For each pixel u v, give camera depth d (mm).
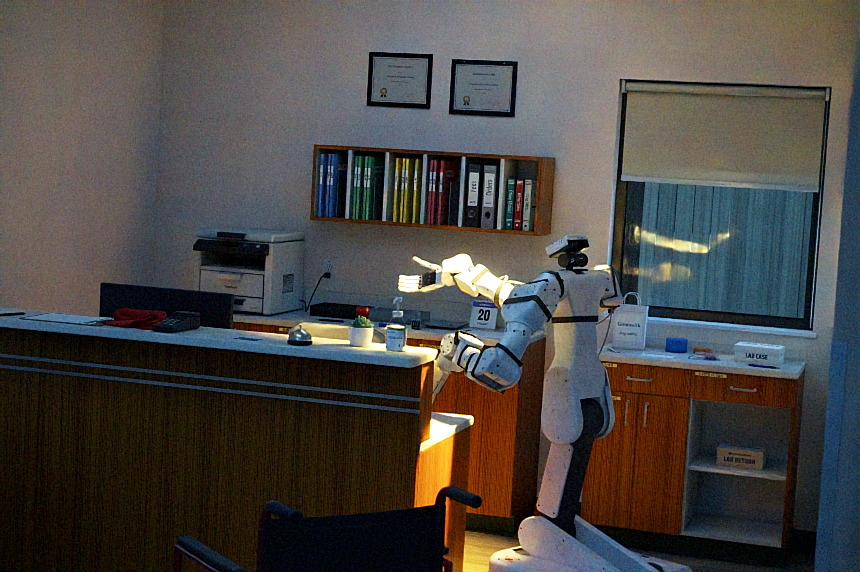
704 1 7044
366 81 7567
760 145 7072
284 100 7706
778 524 7082
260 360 5370
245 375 5391
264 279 7331
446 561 3899
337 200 7412
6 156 6645
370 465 5270
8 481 5714
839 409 4716
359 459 5281
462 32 7402
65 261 7166
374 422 5255
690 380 6778
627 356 6841
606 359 6866
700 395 6769
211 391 5435
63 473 5640
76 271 7266
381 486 5263
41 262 6973
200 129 7857
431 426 5593
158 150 7937
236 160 7808
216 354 5420
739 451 6835
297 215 7726
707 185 7150
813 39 6909
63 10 6982
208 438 5451
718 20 7031
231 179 7823
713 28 7040
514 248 7395
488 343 6944
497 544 6910
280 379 5351
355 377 5266
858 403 4700
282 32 7685
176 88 7883
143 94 7741
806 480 7048
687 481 6858
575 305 5174
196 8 7819
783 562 6787
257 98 7750
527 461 7215
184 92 7871
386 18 7514
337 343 5344
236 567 3632
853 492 4722
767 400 6682
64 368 5610
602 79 7211
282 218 7752
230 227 7734
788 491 6700
